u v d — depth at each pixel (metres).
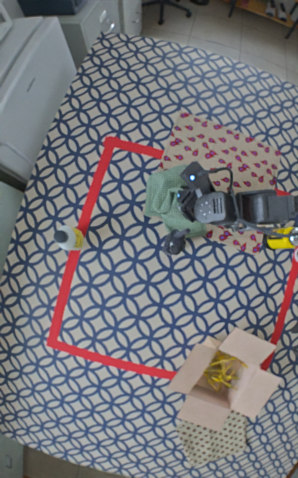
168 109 0.634
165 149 0.624
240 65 0.650
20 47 0.502
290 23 1.297
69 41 0.758
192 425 0.563
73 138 0.627
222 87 0.642
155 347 0.588
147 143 0.626
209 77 0.644
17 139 0.605
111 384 0.580
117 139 0.626
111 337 0.590
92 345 0.588
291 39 1.439
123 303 0.596
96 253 0.605
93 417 0.571
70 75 0.763
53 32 0.536
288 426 0.565
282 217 0.356
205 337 0.590
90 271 0.602
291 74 1.404
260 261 0.605
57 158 0.622
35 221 0.610
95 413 0.572
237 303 0.597
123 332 0.591
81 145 0.625
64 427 0.567
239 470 0.551
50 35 0.531
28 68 0.516
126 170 0.620
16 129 0.582
